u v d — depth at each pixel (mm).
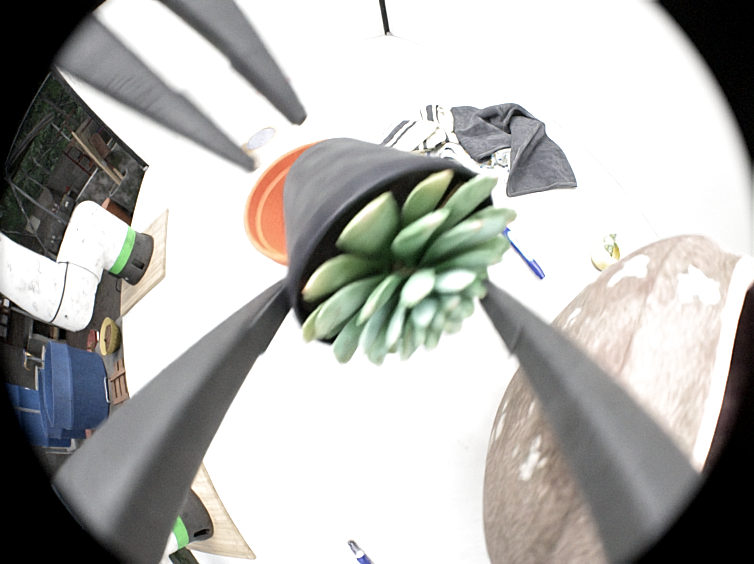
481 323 314
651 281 78
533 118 381
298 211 90
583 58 243
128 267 409
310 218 72
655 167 233
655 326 64
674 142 164
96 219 296
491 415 267
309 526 232
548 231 342
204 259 438
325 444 285
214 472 277
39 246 1471
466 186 76
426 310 79
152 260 463
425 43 642
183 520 177
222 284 406
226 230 453
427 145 409
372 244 77
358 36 742
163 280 446
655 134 197
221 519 227
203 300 402
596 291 121
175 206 539
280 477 270
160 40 352
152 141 664
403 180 86
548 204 358
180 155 662
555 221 345
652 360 57
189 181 567
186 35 405
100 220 308
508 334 69
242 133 596
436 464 254
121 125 501
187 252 458
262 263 405
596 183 357
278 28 578
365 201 84
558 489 61
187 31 393
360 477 261
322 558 203
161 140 691
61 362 503
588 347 96
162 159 709
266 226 341
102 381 766
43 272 147
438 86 528
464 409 277
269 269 398
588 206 343
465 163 404
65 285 204
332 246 91
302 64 747
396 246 74
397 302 98
